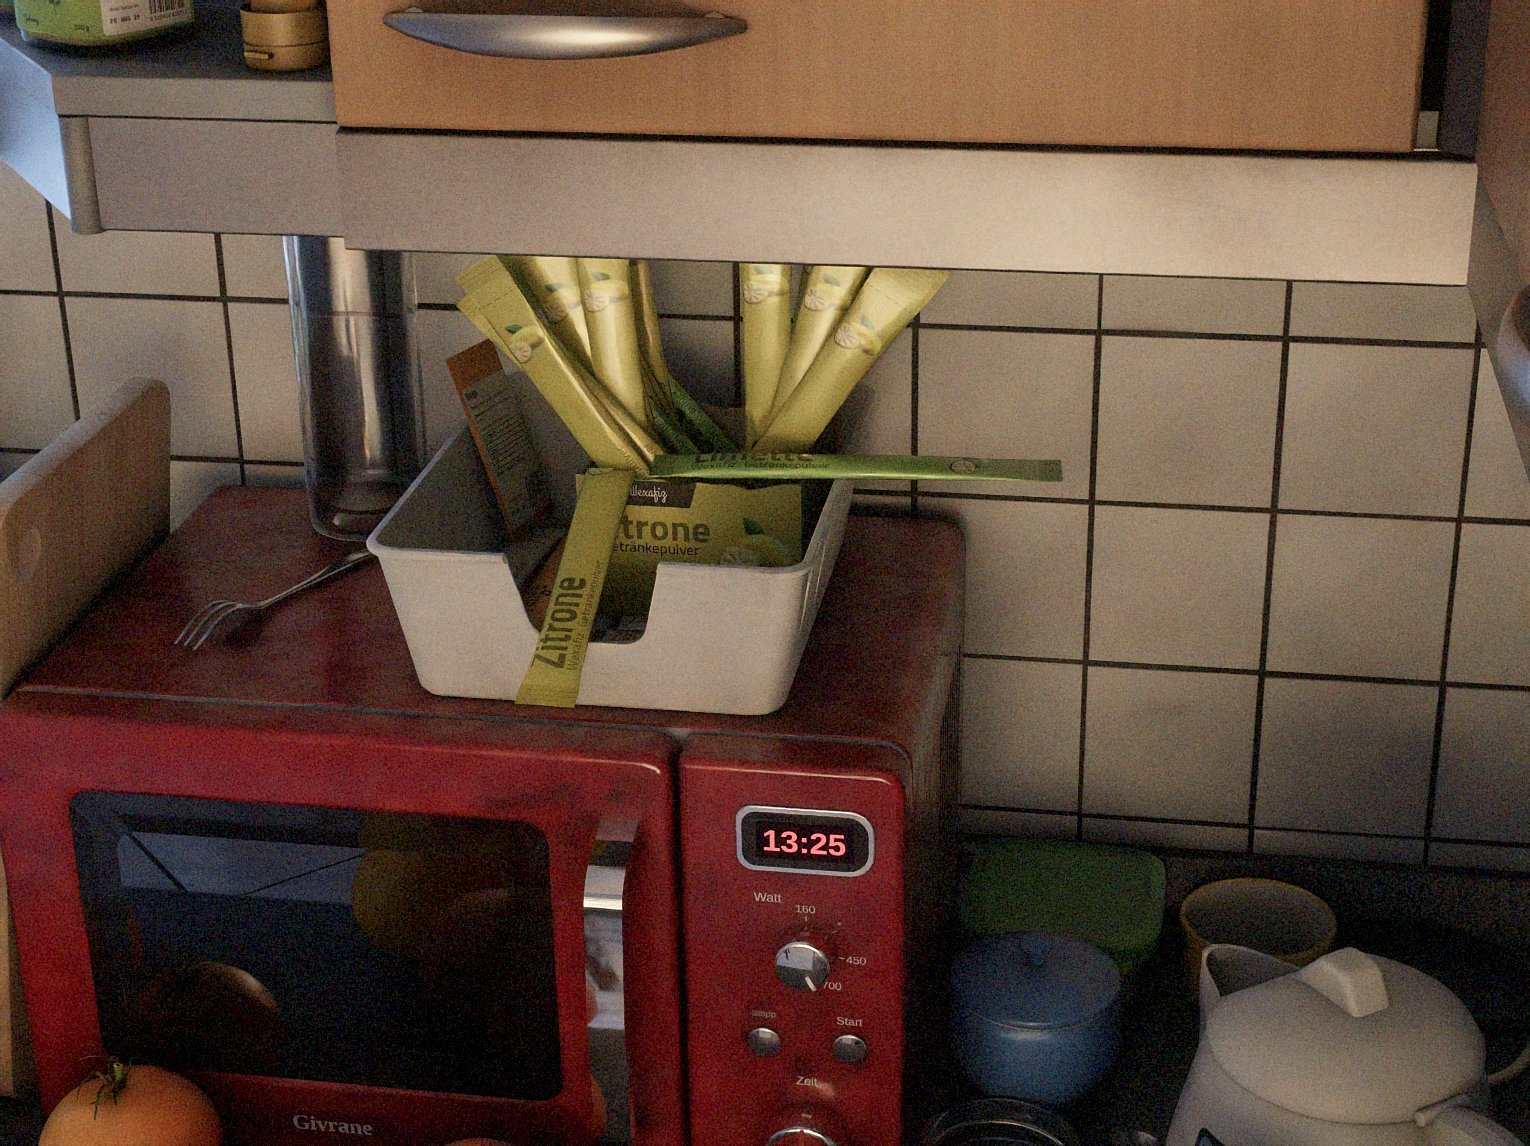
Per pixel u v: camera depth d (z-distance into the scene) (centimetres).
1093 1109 132.3
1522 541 137.7
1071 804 149.0
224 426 148.5
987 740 148.2
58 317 147.3
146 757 119.1
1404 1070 104.6
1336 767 145.1
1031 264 103.7
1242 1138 106.8
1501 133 89.3
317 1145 126.8
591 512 122.0
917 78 101.0
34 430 150.7
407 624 118.2
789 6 100.7
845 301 124.3
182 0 114.7
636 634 124.4
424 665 119.2
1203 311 135.5
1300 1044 105.8
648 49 99.9
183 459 149.9
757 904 116.7
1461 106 98.1
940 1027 139.7
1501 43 90.6
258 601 130.0
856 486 143.1
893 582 132.2
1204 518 140.3
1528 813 144.2
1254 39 98.2
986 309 137.6
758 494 123.8
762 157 103.8
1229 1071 107.3
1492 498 137.1
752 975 118.3
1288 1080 105.1
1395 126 98.6
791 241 105.1
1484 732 142.6
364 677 122.5
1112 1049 130.2
